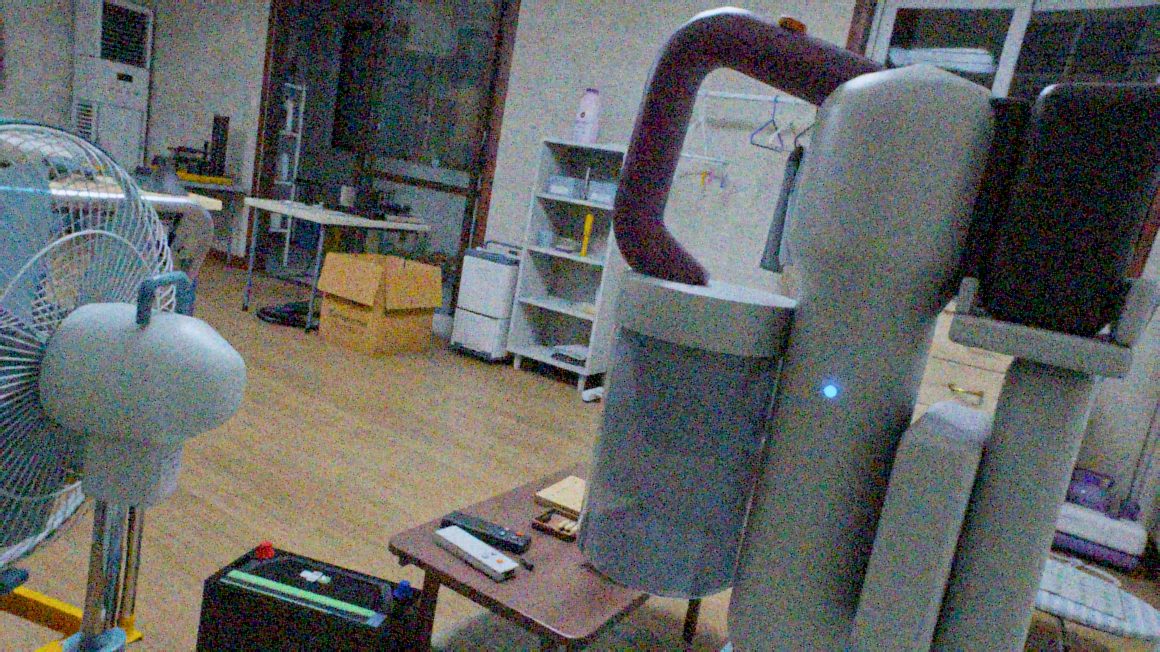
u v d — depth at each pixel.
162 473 0.711
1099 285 0.287
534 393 3.693
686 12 3.796
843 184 0.327
